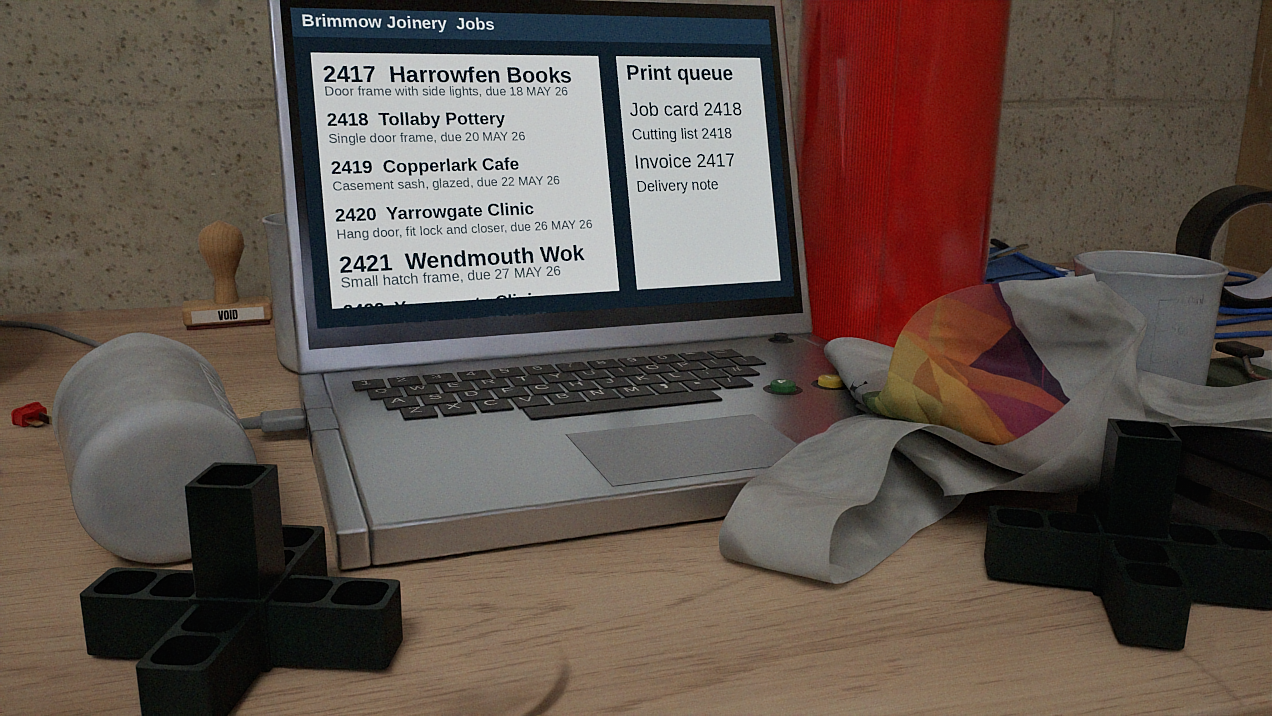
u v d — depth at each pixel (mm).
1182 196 1139
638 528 463
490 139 663
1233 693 350
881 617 396
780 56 731
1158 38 1083
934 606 404
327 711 335
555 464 489
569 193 678
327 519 458
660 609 400
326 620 351
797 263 728
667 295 696
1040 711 339
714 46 715
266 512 353
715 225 709
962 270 752
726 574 428
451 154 655
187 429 415
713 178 710
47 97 815
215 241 787
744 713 337
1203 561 402
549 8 680
